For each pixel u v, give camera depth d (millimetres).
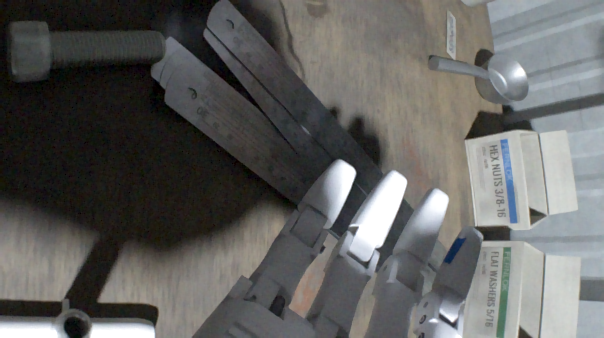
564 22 440
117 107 166
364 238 132
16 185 135
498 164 347
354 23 283
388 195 140
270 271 104
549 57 459
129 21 173
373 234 132
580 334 377
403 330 110
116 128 165
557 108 434
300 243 117
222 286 190
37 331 123
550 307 330
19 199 136
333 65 262
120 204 163
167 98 180
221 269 191
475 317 323
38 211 140
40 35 125
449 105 364
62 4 153
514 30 503
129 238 164
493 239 401
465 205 363
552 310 329
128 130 169
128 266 162
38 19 145
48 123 146
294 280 107
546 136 369
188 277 179
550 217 441
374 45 295
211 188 193
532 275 354
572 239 413
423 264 135
